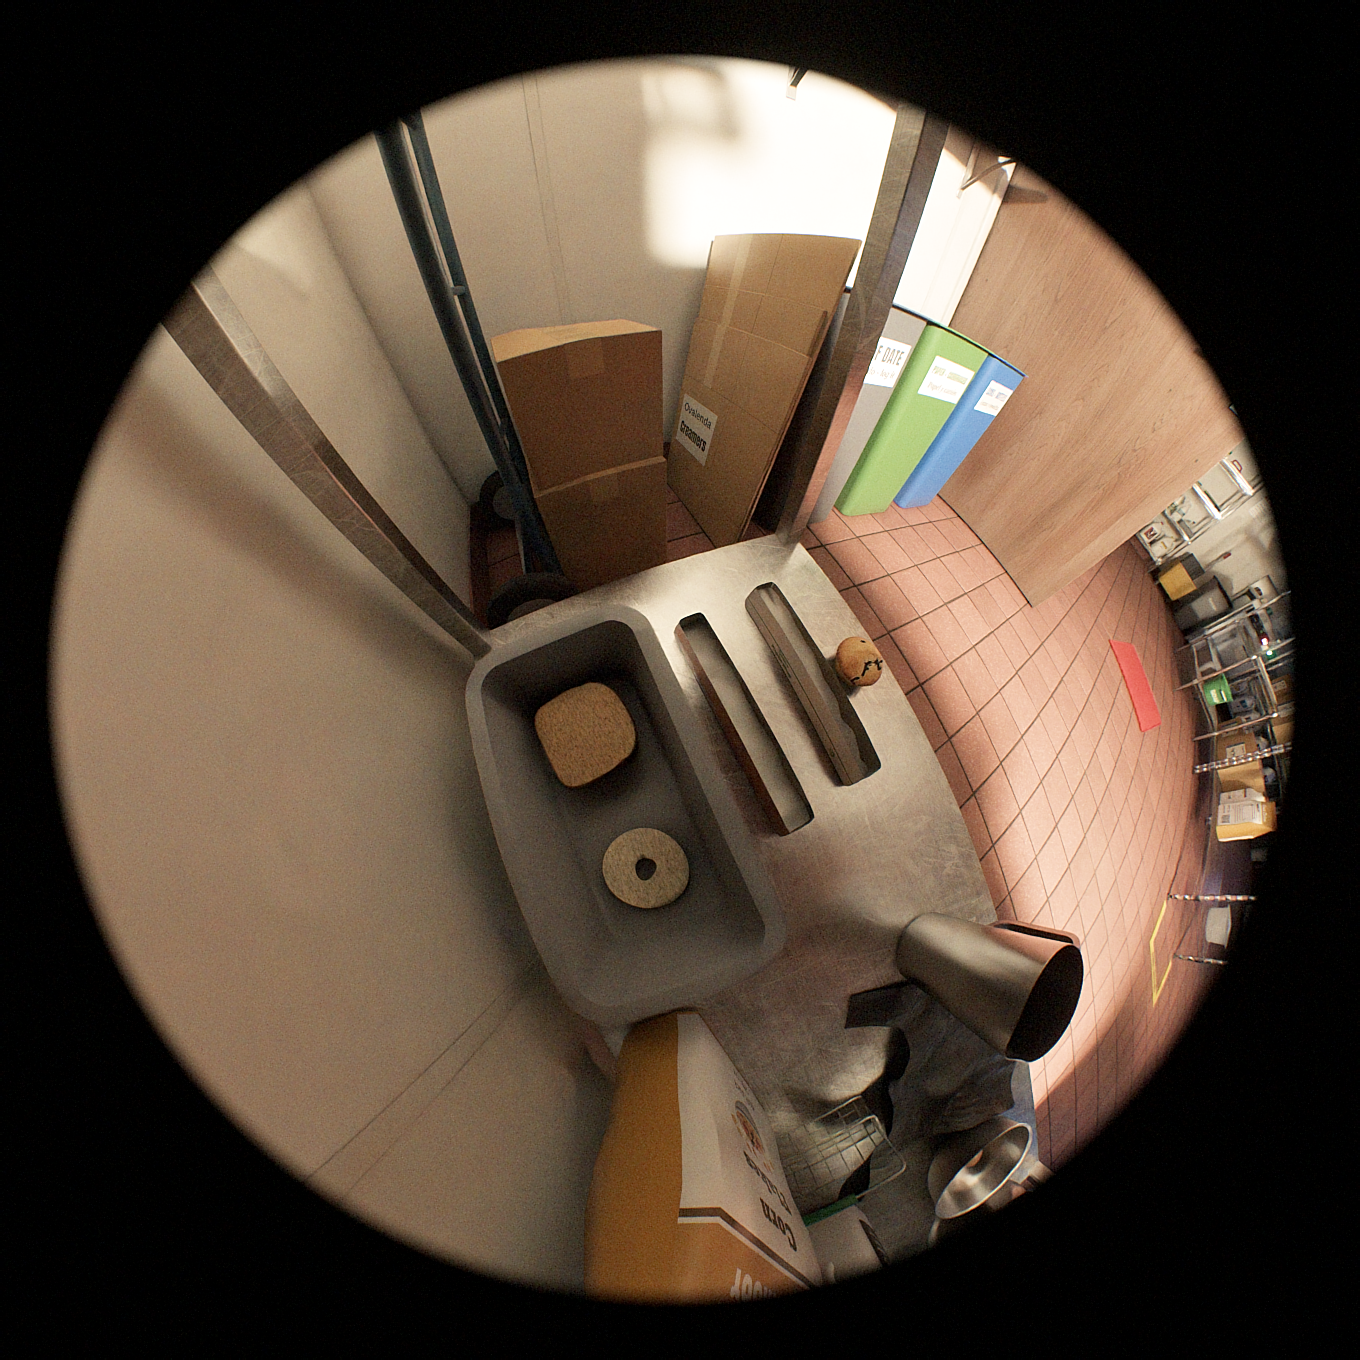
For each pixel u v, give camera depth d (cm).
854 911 31.0
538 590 52.0
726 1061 21.4
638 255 31.8
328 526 20.4
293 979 6.0
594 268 32.4
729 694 40.2
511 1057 15.9
